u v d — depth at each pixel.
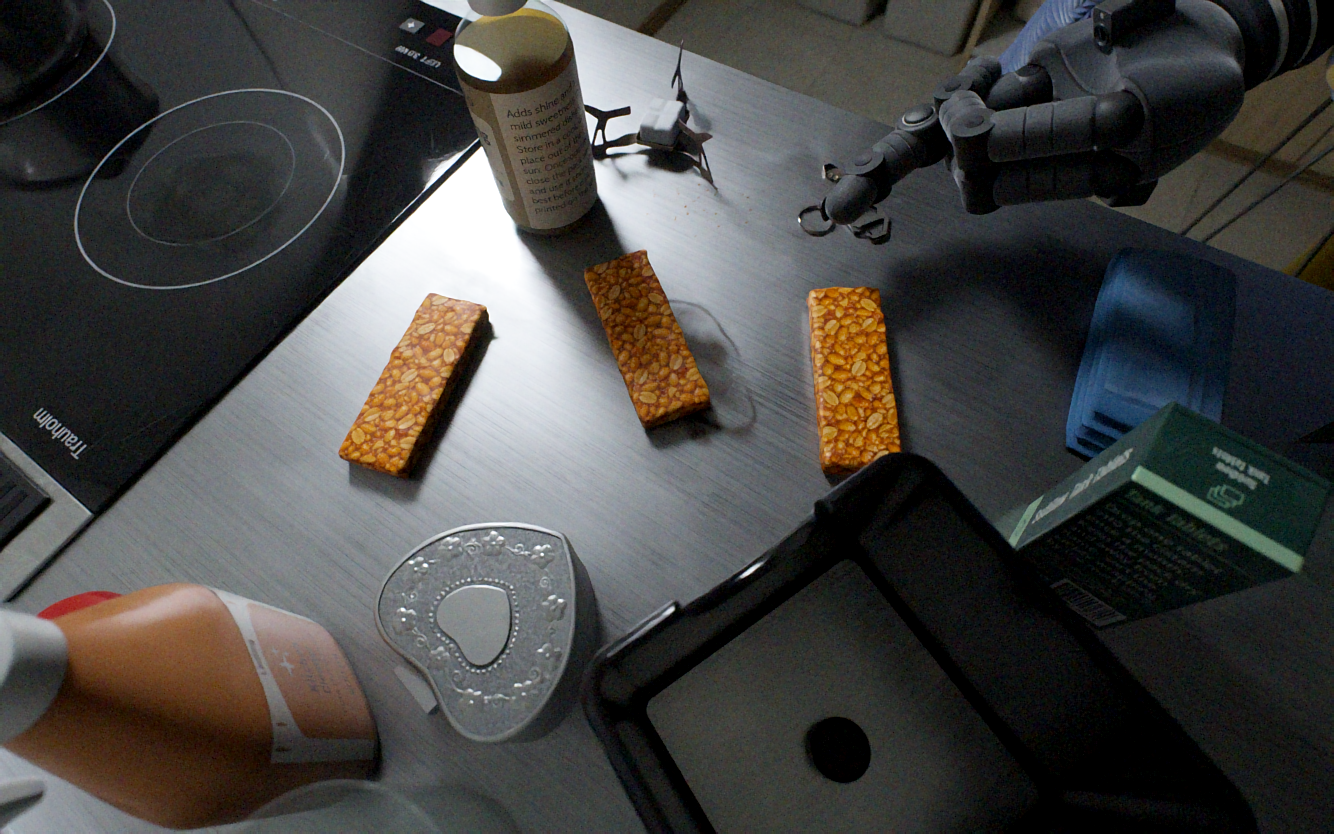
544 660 0.286
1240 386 0.386
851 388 0.384
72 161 0.526
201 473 0.400
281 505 0.388
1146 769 0.223
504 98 0.363
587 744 0.322
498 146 0.396
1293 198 1.494
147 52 0.584
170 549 0.380
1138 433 0.263
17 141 0.541
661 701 0.321
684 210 0.471
